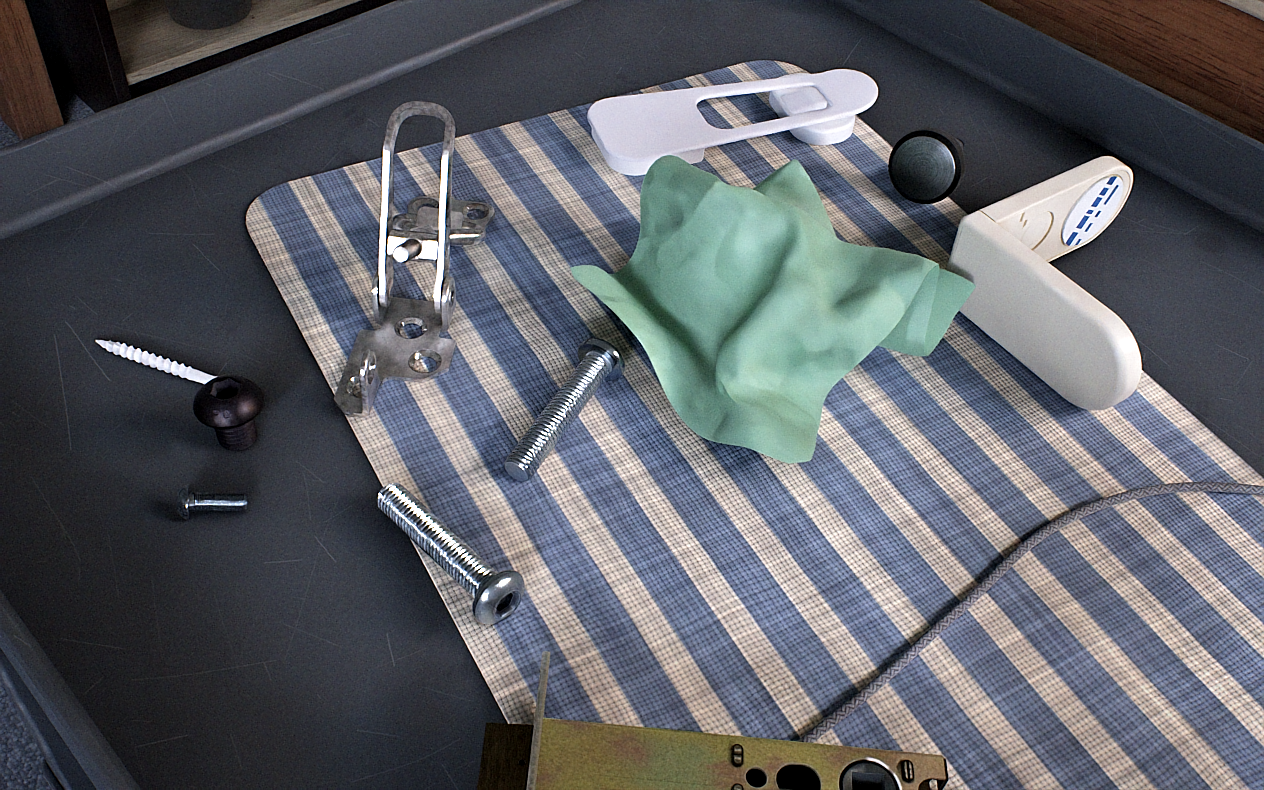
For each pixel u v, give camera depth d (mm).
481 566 353
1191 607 372
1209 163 509
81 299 437
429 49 552
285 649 346
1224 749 340
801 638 357
